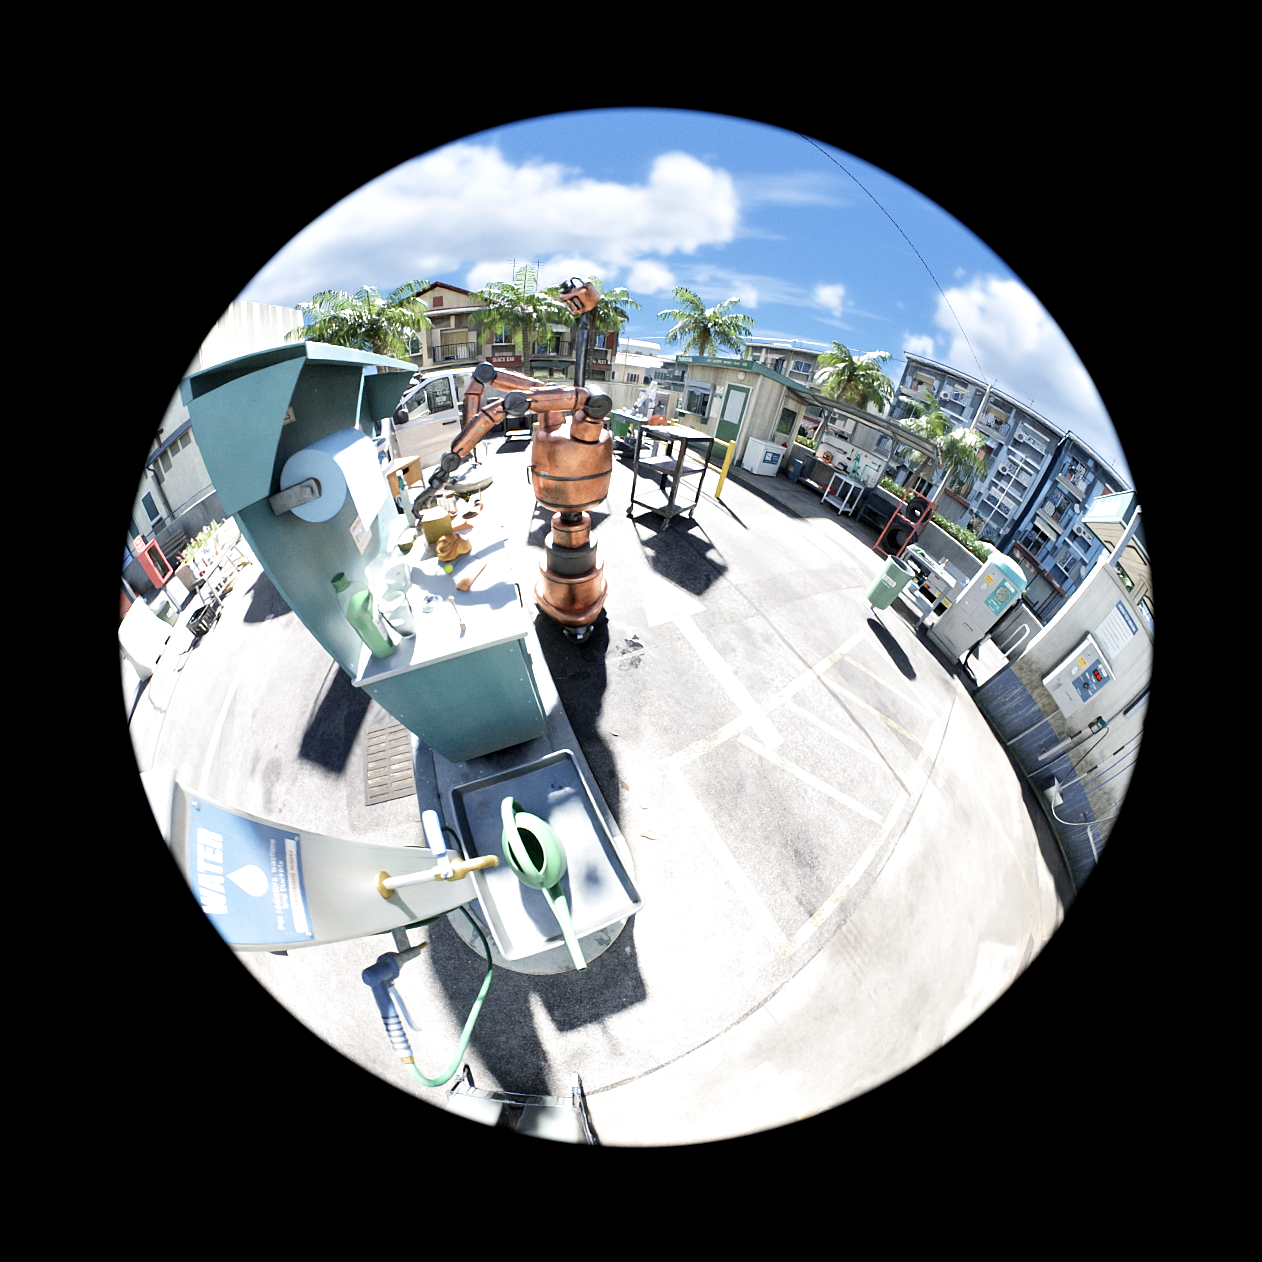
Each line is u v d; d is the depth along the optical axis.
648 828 1.144
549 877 0.529
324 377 0.309
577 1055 0.338
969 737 1.585
